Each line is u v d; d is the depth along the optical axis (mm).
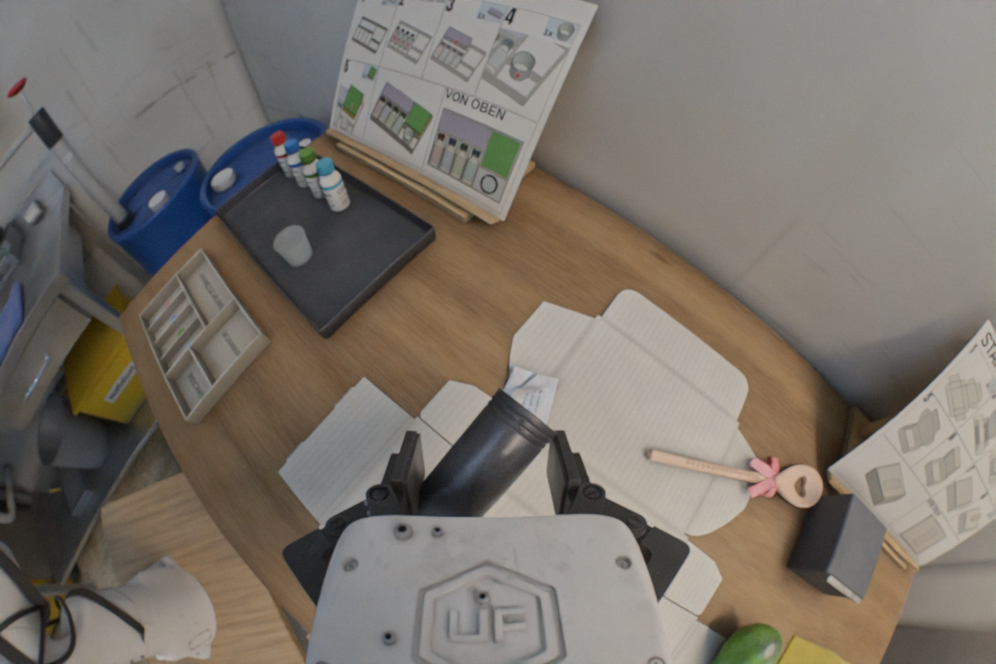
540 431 159
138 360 362
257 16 594
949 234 154
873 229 236
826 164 239
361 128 506
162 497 386
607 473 346
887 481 269
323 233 457
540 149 512
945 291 186
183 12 521
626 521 124
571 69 366
